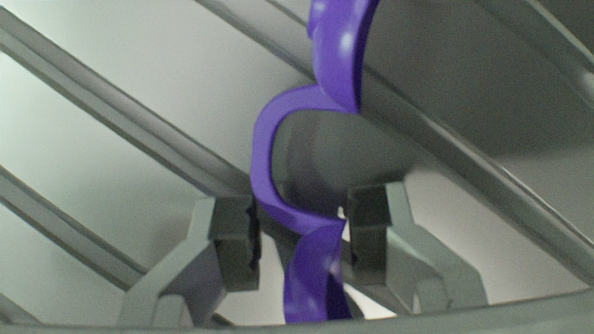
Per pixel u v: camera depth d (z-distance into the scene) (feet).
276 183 0.461
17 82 0.441
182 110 0.446
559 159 0.451
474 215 0.467
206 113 0.446
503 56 0.428
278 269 0.483
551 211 0.467
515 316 0.270
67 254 0.485
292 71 0.436
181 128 0.450
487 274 0.482
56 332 0.293
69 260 0.486
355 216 0.396
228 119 0.447
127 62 0.435
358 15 0.347
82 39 0.430
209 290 0.399
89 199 0.469
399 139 0.452
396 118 0.485
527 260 0.478
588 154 0.450
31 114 0.448
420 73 0.434
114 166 0.460
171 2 0.422
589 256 0.520
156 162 0.458
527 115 0.441
